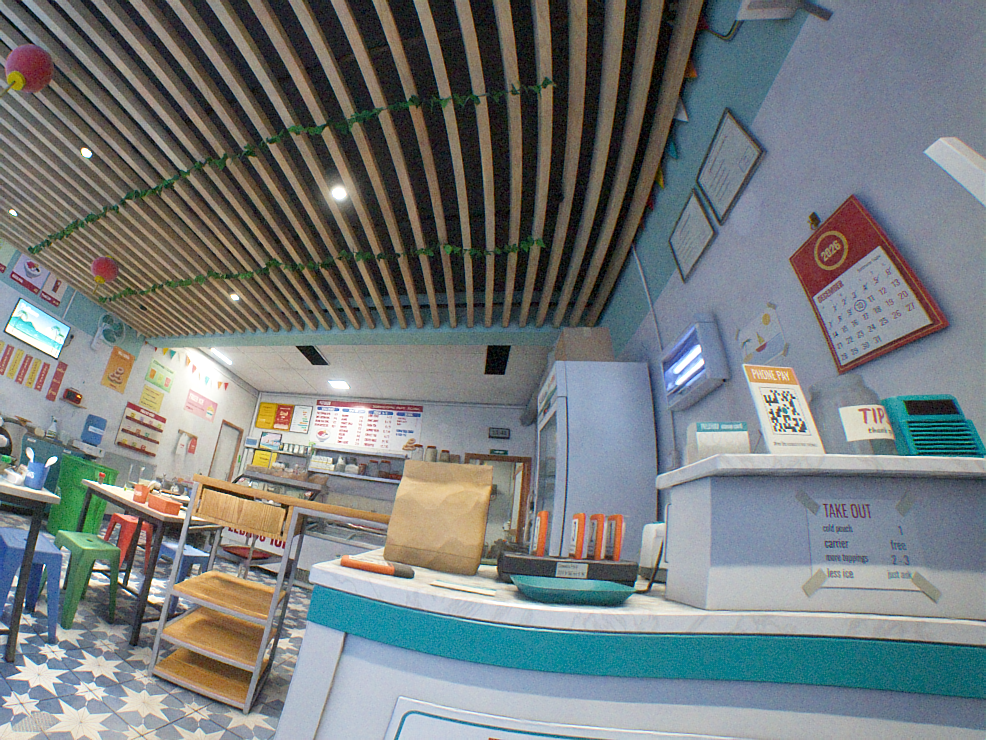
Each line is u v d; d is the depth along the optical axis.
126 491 2.187
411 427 5.728
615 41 0.636
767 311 0.496
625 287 1.659
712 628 0.150
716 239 0.712
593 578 0.344
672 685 0.153
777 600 0.118
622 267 1.673
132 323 4.643
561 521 1.355
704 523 0.209
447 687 0.286
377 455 5.724
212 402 6.302
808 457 0.130
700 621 0.161
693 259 0.884
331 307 3.099
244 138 1.679
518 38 1.012
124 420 4.682
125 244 2.961
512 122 1.162
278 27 1.091
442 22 1.092
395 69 1.401
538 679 0.240
